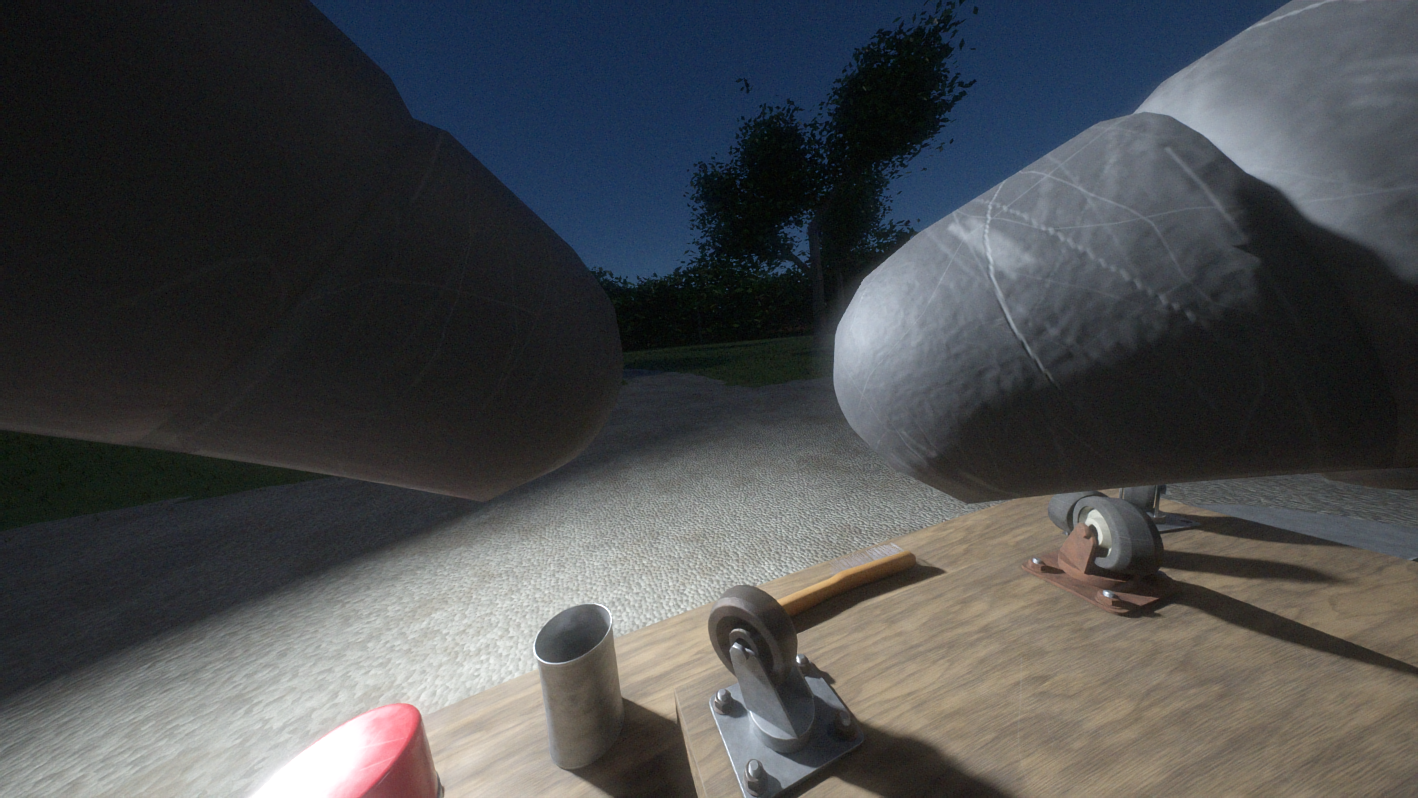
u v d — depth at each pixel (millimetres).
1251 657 365
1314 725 319
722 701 324
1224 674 350
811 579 586
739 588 321
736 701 331
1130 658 360
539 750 390
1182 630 388
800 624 504
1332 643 382
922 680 343
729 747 299
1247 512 942
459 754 399
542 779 367
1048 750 293
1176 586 435
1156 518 667
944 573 579
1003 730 305
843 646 380
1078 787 275
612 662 386
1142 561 388
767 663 305
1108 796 272
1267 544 623
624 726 401
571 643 420
